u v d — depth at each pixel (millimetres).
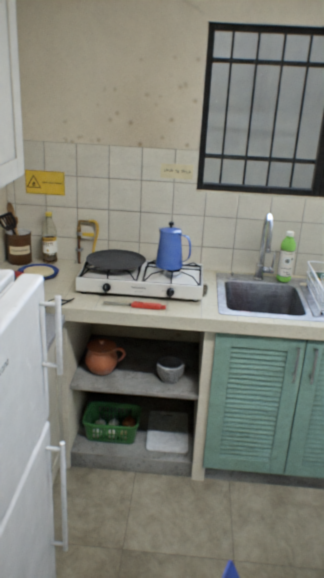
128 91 2429
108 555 2158
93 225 2690
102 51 2373
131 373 2570
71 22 2337
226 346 2256
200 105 2428
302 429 2388
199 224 2644
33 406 1091
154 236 2687
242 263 2705
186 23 2303
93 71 2408
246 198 2575
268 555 2193
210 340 2271
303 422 2373
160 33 2326
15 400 969
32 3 2320
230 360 2284
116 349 2522
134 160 2547
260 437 2426
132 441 2654
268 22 2276
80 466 2621
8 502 972
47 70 2422
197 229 2655
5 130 1779
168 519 2344
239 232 2644
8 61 1760
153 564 2128
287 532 2307
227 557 2175
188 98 2420
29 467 1101
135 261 2468
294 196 2589
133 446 2648
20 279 1065
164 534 2268
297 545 2246
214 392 2349
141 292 2320
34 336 1061
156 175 2567
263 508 2428
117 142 2521
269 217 2375
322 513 2417
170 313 2219
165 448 2627
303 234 2622
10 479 973
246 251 2679
